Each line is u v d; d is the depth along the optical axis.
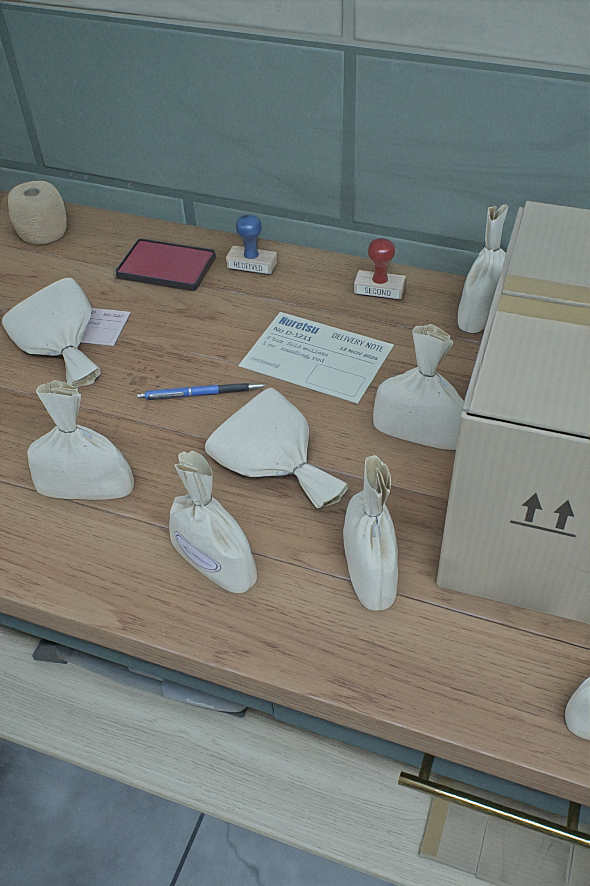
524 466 0.646
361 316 1.053
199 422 0.942
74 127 1.155
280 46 0.976
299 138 1.050
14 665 1.447
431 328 0.833
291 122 1.038
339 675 0.736
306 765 1.317
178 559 0.822
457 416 0.871
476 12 0.878
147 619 0.779
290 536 0.835
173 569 0.814
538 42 0.878
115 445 0.923
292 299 1.080
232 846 1.470
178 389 0.964
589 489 0.642
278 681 0.734
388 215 1.083
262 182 1.113
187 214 1.195
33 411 0.962
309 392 0.968
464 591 0.783
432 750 0.715
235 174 1.119
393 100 0.975
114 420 0.948
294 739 1.345
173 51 1.026
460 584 0.777
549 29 0.865
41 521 0.858
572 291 0.708
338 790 1.291
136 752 1.340
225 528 0.756
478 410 0.621
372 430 0.925
